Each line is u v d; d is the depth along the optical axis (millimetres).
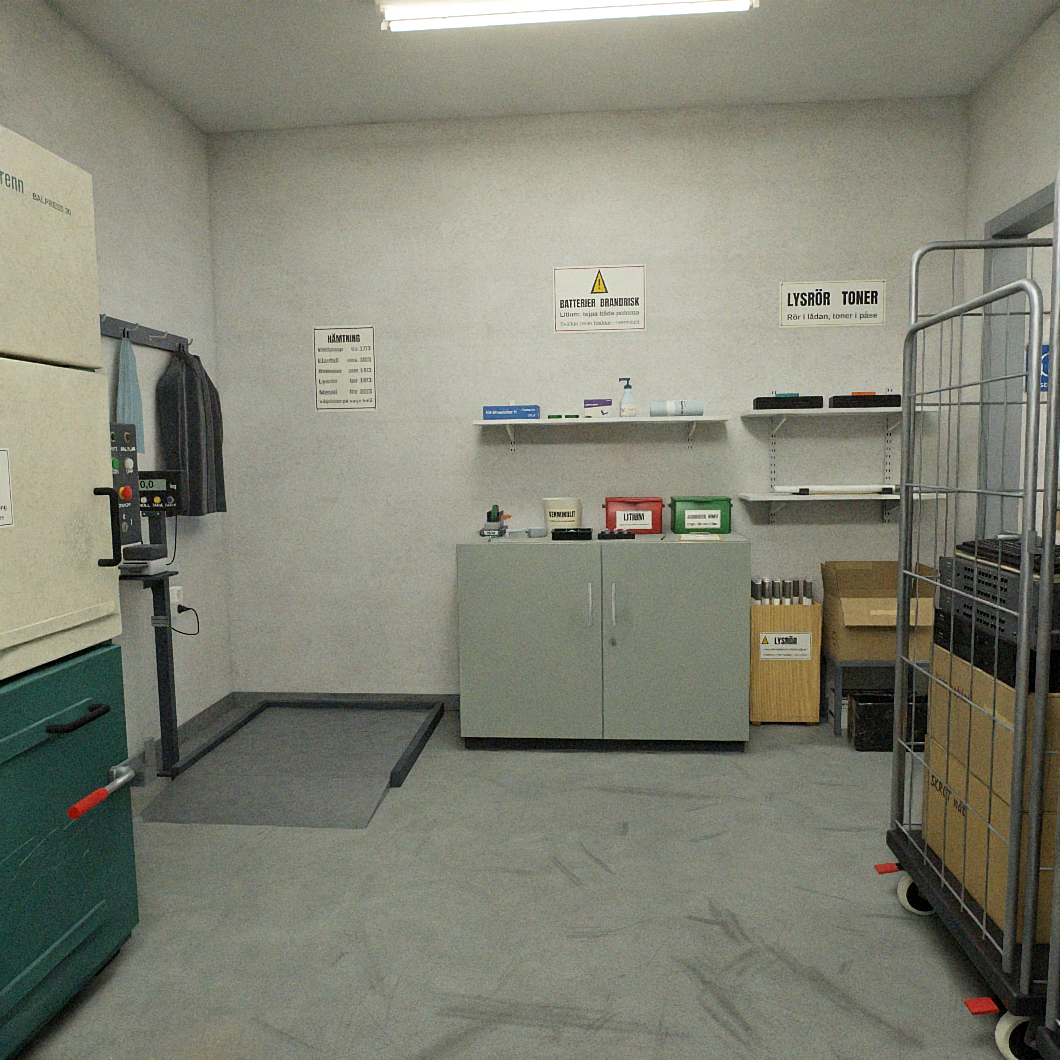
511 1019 1782
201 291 3780
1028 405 1468
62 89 2789
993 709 1626
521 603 3336
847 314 3655
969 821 1882
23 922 1582
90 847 1796
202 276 3790
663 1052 1675
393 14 2668
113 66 3087
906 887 2139
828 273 3649
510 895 2291
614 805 2871
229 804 2891
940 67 3272
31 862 1608
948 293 3613
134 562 2994
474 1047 1698
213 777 3089
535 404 3815
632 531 3584
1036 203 2971
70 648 1760
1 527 1557
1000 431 3386
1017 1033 1597
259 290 3878
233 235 3865
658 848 2551
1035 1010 1525
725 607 3266
